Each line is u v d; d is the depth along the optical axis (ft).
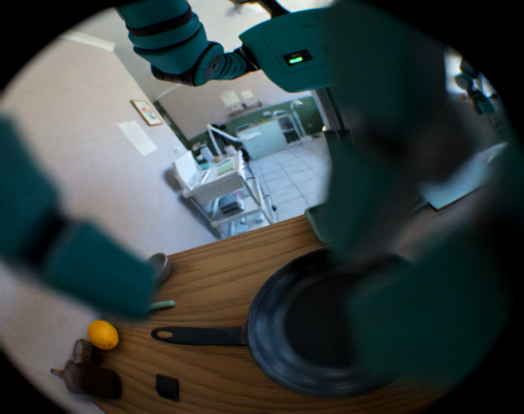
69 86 0.848
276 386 0.350
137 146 2.487
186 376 0.464
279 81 1.003
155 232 2.340
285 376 0.331
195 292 0.902
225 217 3.849
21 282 0.437
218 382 0.416
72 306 0.800
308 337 0.482
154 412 0.244
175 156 3.769
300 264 0.677
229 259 1.013
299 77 0.889
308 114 9.943
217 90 8.487
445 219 0.512
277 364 0.393
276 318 0.588
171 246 2.550
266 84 8.252
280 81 0.998
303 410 0.219
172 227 2.772
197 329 0.544
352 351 0.361
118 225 1.743
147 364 0.548
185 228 3.122
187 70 0.430
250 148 10.644
